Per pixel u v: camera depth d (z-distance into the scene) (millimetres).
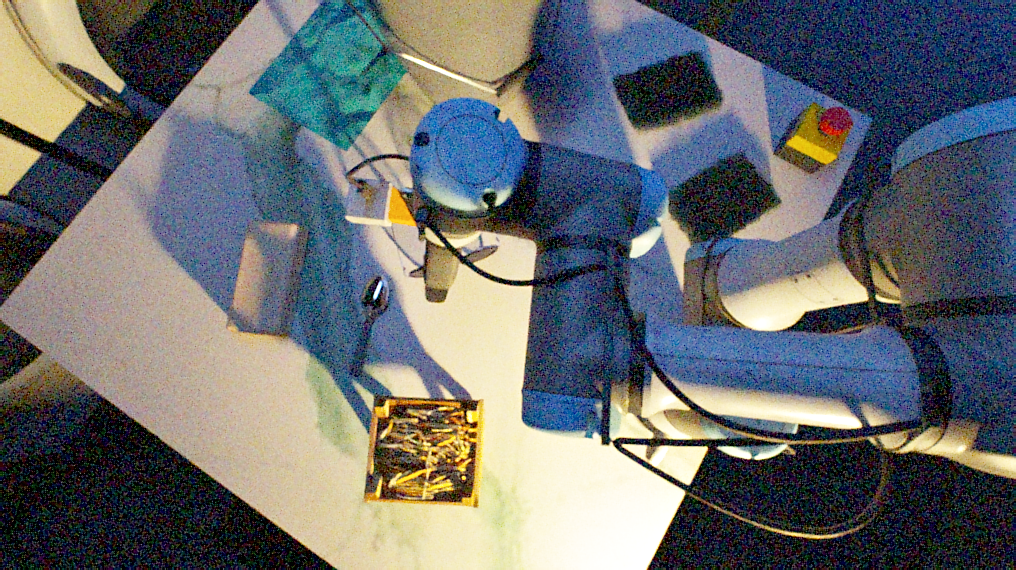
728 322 397
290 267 583
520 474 559
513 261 616
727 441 189
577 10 697
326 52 688
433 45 475
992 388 171
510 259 616
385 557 542
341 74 679
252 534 1258
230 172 649
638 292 604
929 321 199
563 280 235
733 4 1588
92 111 718
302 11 704
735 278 371
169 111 671
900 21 1565
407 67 562
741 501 1255
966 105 1495
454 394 580
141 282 617
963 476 1116
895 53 1539
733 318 385
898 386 184
